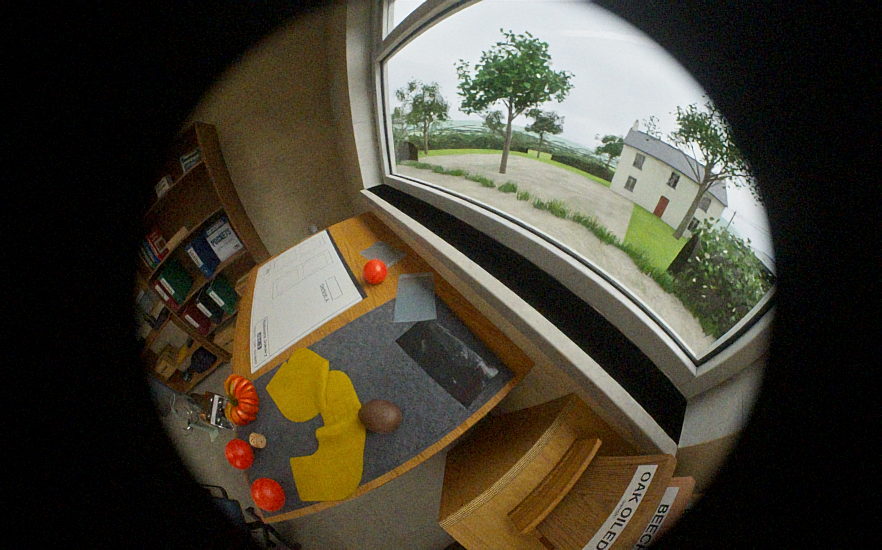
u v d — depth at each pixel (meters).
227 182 0.474
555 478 0.157
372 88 0.443
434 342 0.367
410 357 0.343
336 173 1.138
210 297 0.659
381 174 0.794
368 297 0.451
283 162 0.774
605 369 0.207
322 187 1.132
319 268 0.527
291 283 0.477
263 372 0.272
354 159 0.720
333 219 1.380
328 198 1.229
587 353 0.228
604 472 0.115
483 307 0.415
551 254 0.326
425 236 0.433
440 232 0.446
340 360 0.325
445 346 0.362
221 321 0.736
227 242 0.661
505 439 0.350
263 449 0.152
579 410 0.247
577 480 0.141
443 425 0.258
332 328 0.381
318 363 0.311
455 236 0.434
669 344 0.169
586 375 0.206
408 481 0.659
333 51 0.278
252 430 0.169
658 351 0.188
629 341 0.235
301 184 0.989
